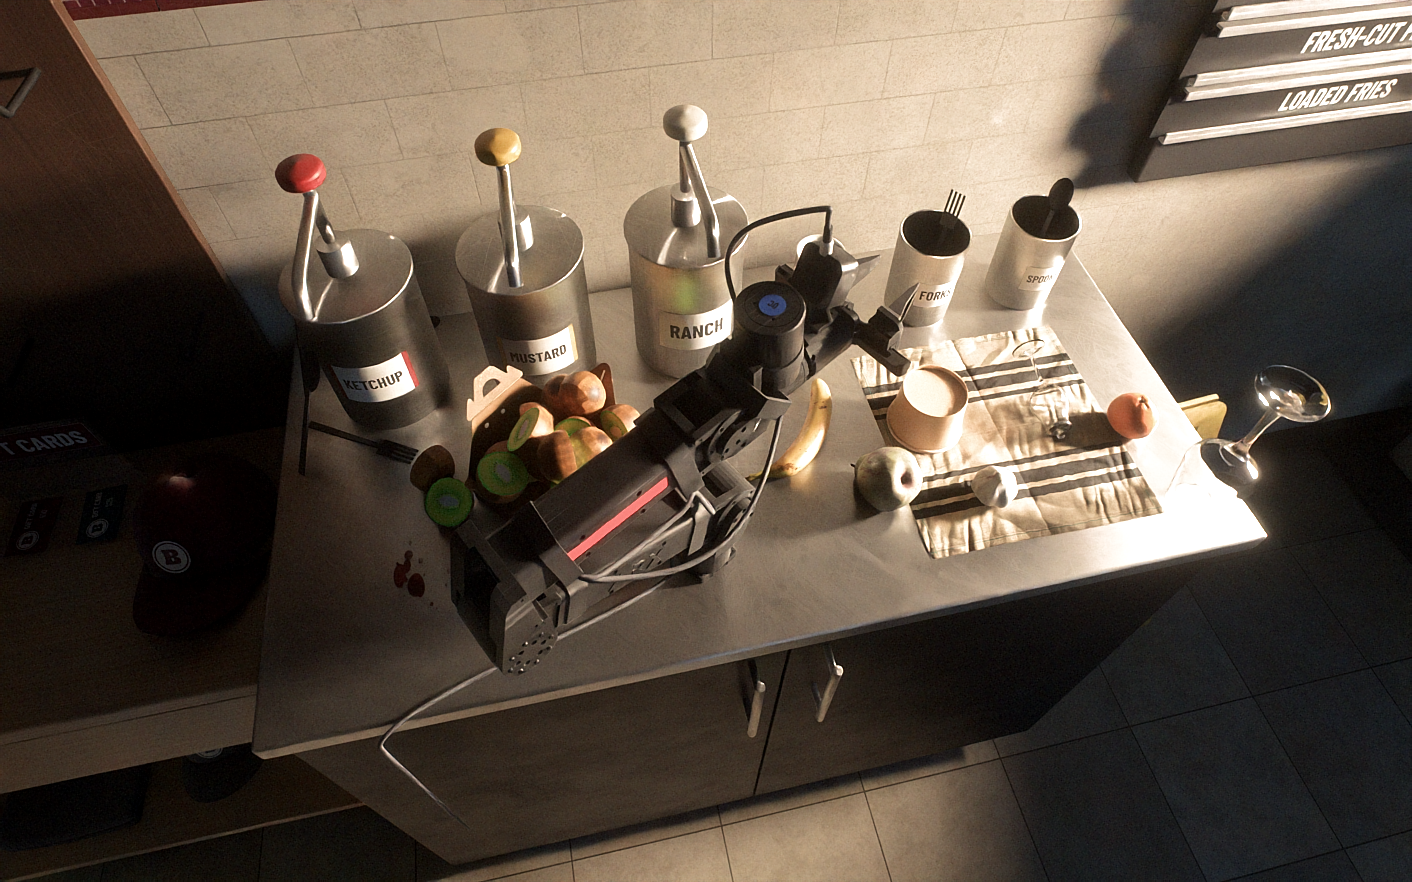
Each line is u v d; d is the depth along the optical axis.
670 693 0.978
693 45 0.914
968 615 0.989
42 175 0.843
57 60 0.761
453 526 0.921
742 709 1.089
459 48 0.860
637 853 1.567
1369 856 1.566
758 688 0.913
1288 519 1.999
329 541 0.931
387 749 0.926
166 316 1.016
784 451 1.006
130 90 0.821
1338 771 1.657
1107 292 1.435
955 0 0.937
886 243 1.225
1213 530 0.944
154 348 1.051
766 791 1.519
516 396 0.942
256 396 1.158
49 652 1.009
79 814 1.459
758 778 1.429
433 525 0.944
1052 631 1.116
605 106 0.950
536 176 1.004
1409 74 1.119
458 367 1.082
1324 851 1.571
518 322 0.922
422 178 0.972
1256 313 1.591
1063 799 1.625
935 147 1.101
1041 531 0.941
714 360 0.714
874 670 1.079
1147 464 0.997
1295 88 1.095
